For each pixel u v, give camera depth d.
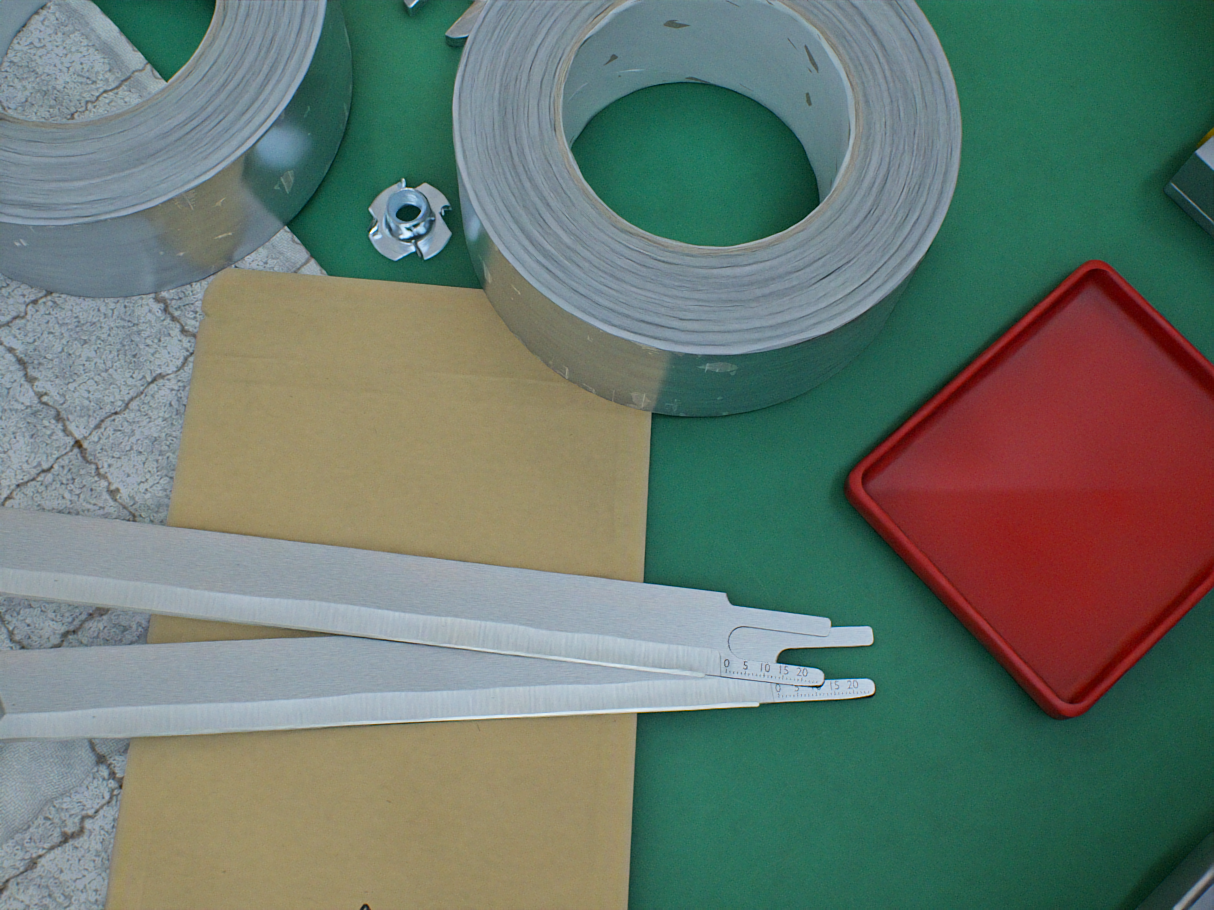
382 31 0.442
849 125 0.385
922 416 0.396
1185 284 0.421
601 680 0.378
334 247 0.421
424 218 0.413
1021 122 0.436
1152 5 0.448
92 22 0.437
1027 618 0.389
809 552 0.397
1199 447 0.404
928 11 0.447
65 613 0.385
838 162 0.401
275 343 0.405
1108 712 0.385
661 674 0.380
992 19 0.446
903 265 0.369
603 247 0.367
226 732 0.364
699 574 0.395
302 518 0.388
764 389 0.389
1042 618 0.389
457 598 0.380
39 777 0.373
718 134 0.434
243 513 0.387
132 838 0.358
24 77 0.432
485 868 0.360
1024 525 0.397
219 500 0.389
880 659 0.389
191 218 0.380
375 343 0.407
